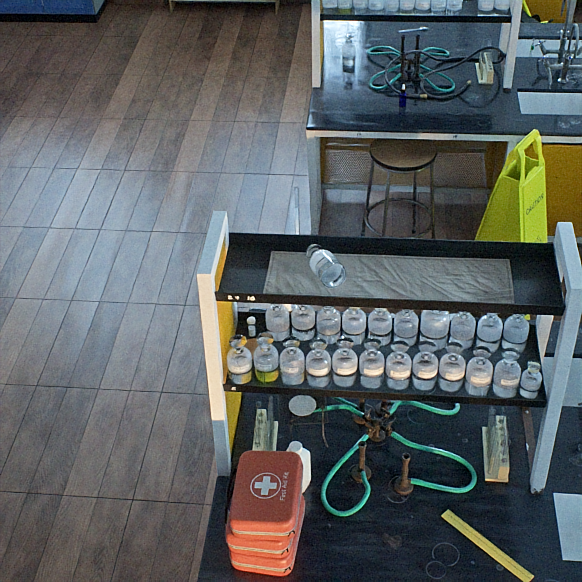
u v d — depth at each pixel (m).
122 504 3.808
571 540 2.909
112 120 6.134
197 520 3.737
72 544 3.672
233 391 2.704
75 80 6.569
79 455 4.010
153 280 4.880
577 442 2.948
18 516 3.781
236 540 2.541
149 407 4.206
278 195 5.423
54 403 4.244
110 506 3.803
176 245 5.099
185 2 7.492
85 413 4.191
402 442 2.909
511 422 3.019
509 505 2.777
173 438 4.064
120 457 3.994
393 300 2.436
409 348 2.809
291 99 6.262
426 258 2.610
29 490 3.878
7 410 4.222
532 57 4.896
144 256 5.035
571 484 2.826
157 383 4.317
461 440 2.970
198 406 4.200
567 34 5.081
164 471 3.929
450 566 2.628
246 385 2.672
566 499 2.841
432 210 4.664
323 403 2.834
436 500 2.799
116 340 4.544
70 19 7.266
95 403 4.235
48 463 3.982
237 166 5.669
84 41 7.030
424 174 5.006
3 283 4.903
